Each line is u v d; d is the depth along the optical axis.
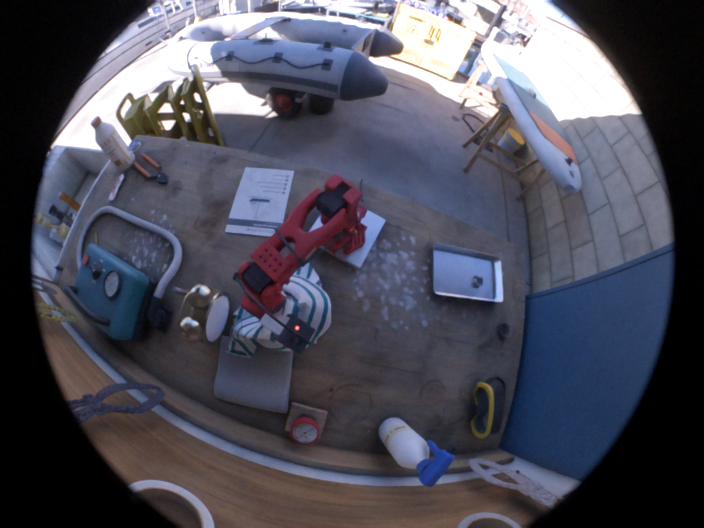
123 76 1.863
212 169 0.560
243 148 1.608
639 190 0.618
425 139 1.985
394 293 0.535
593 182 1.074
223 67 1.087
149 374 0.350
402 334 0.506
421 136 1.990
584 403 0.276
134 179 0.504
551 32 1.183
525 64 1.930
